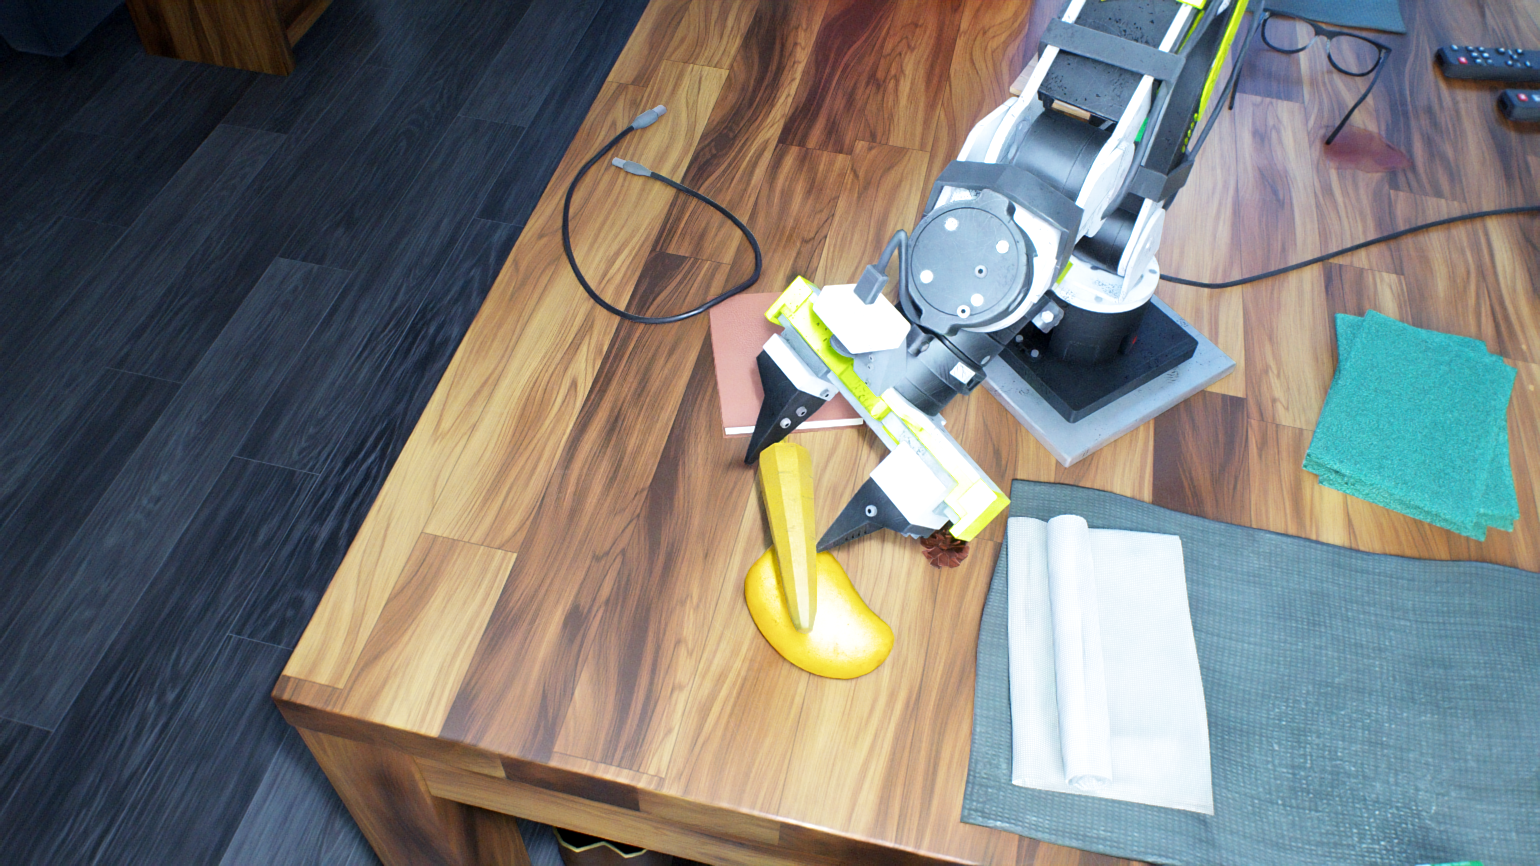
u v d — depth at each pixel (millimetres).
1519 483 929
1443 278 1079
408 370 1980
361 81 2493
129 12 2640
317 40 2585
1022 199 585
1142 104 634
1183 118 786
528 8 2687
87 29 2465
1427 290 1068
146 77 2484
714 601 840
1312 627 838
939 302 589
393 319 2054
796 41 1288
